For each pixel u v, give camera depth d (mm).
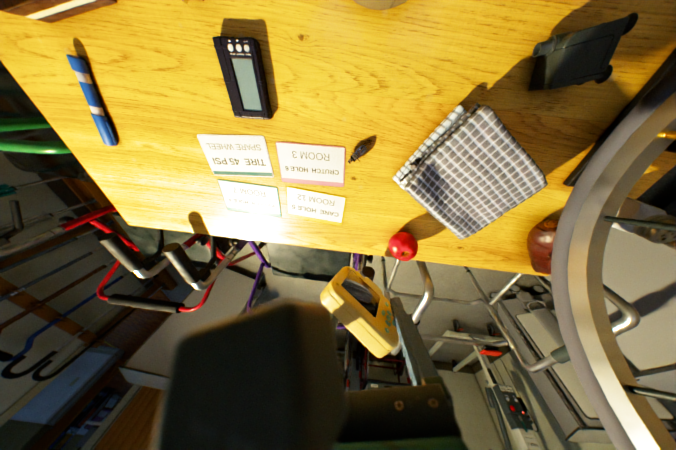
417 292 1808
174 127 310
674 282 568
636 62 223
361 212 380
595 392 213
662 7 197
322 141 304
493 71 237
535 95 248
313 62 246
